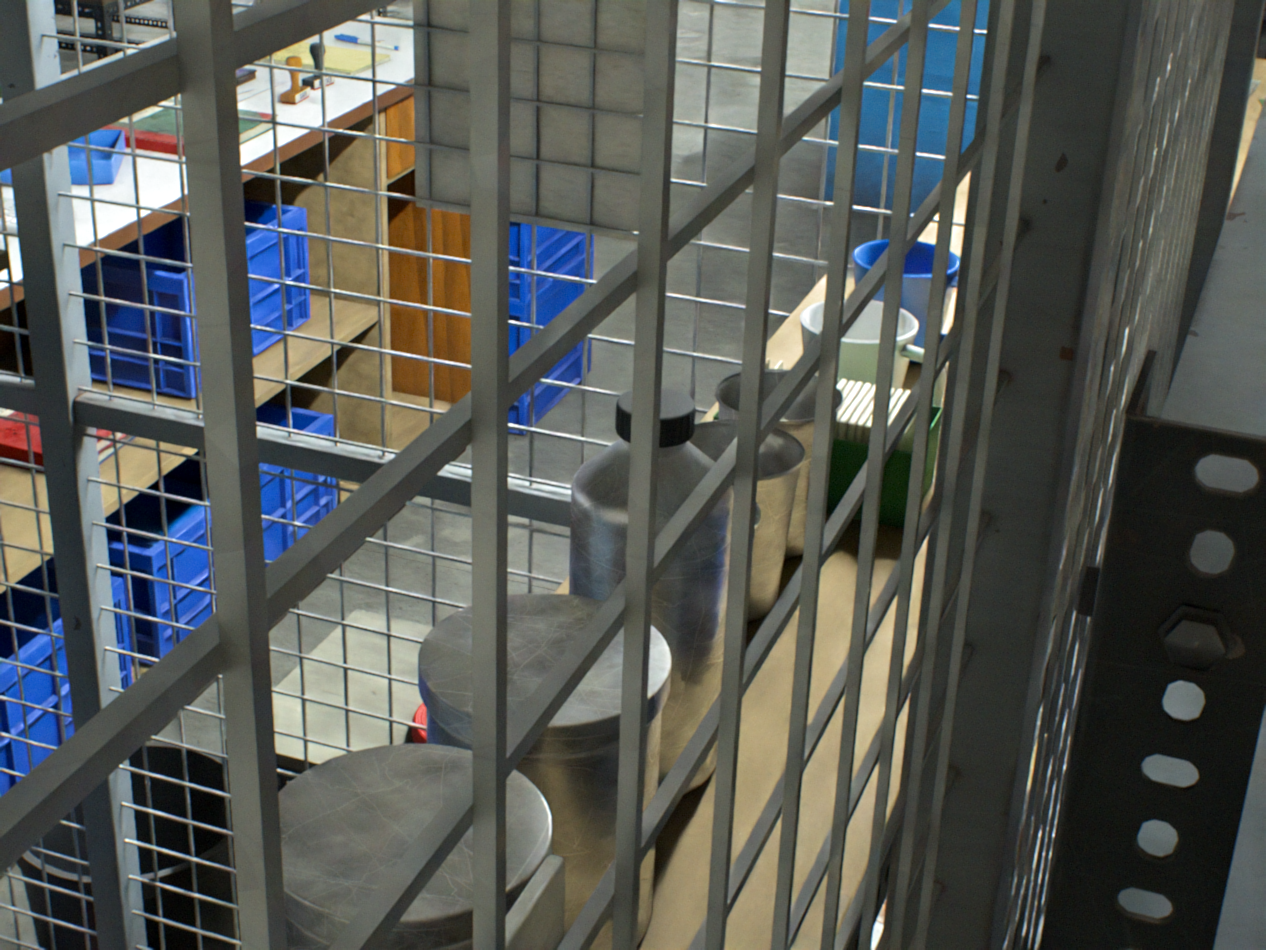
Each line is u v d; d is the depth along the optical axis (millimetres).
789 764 394
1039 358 599
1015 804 686
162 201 2852
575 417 4417
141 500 3612
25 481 2950
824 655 1006
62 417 1904
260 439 1836
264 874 172
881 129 5720
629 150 1595
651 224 244
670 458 830
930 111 5645
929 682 549
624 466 831
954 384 613
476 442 206
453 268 4067
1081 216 576
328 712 2231
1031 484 618
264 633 164
